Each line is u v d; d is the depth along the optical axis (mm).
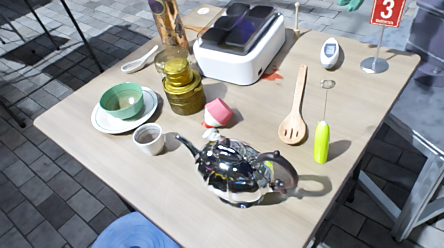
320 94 806
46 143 1951
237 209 623
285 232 578
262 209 615
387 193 1391
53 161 1840
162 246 911
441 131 891
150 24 2793
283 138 703
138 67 996
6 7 3507
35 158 1877
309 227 578
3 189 1752
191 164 717
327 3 2561
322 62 848
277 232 580
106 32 2813
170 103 820
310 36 987
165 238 925
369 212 1346
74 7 3273
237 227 598
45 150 1910
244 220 606
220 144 560
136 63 1023
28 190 1719
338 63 878
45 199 1663
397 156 1509
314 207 602
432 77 988
